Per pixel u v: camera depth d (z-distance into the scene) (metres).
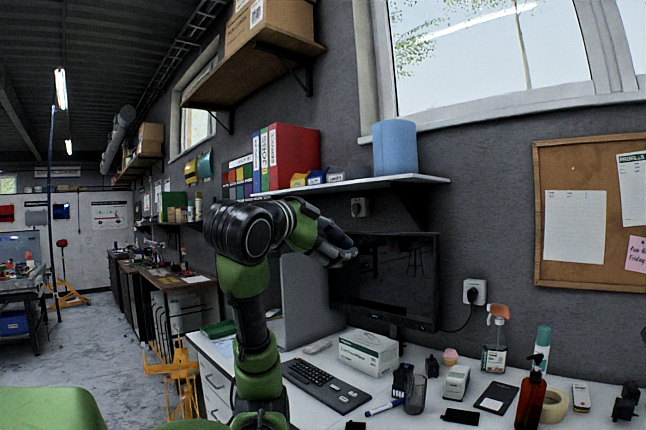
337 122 1.574
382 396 0.904
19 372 2.168
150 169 4.752
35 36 2.515
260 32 1.355
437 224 1.197
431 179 1.030
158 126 3.998
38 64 3.108
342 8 1.491
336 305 1.382
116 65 3.939
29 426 0.110
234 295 0.410
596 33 0.749
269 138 1.528
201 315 3.138
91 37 3.028
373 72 1.535
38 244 4.607
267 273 0.430
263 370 0.478
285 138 1.515
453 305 1.154
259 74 1.841
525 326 0.936
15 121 4.105
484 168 1.037
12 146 6.268
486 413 0.733
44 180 7.489
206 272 3.007
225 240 0.376
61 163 7.767
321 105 1.656
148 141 3.872
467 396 0.836
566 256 0.820
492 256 1.031
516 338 0.959
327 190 1.447
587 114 0.742
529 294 0.928
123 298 4.223
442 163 1.164
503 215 0.994
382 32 1.479
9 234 4.194
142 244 5.686
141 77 4.482
